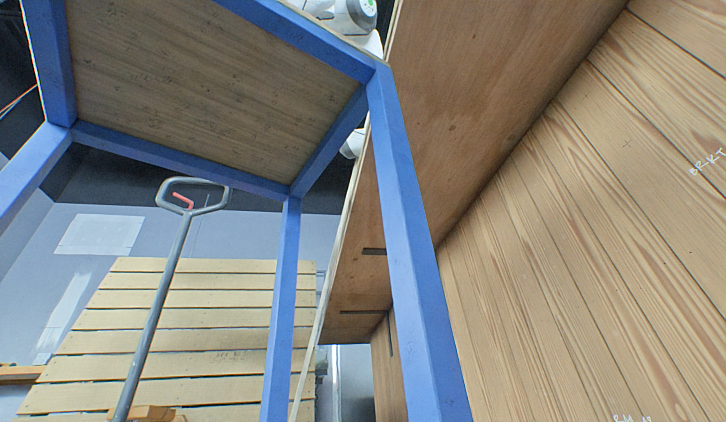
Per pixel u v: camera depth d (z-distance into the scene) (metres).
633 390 0.484
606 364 0.528
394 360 1.716
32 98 4.140
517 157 0.782
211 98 0.523
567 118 0.635
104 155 5.267
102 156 5.247
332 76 0.503
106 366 1.176
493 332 0.844
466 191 0.949
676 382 0.429
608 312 0.529
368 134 0.752
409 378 0.235
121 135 0.564
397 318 0.266
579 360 0.580
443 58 0.594
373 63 0.473
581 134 0.600
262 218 5.014
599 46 0.571
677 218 0.438
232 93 0.518
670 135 0.451
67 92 0.475
